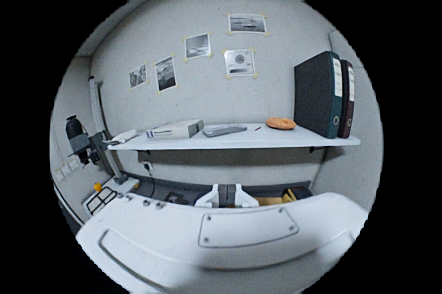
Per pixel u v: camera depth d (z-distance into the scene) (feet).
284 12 0.540
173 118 1.639
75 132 0.925
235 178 1.940
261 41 0.926
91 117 1.890
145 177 2.441
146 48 1.132
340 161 0.962
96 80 1.471
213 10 0.760
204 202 0.245
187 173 2.098
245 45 1.001
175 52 1.161
